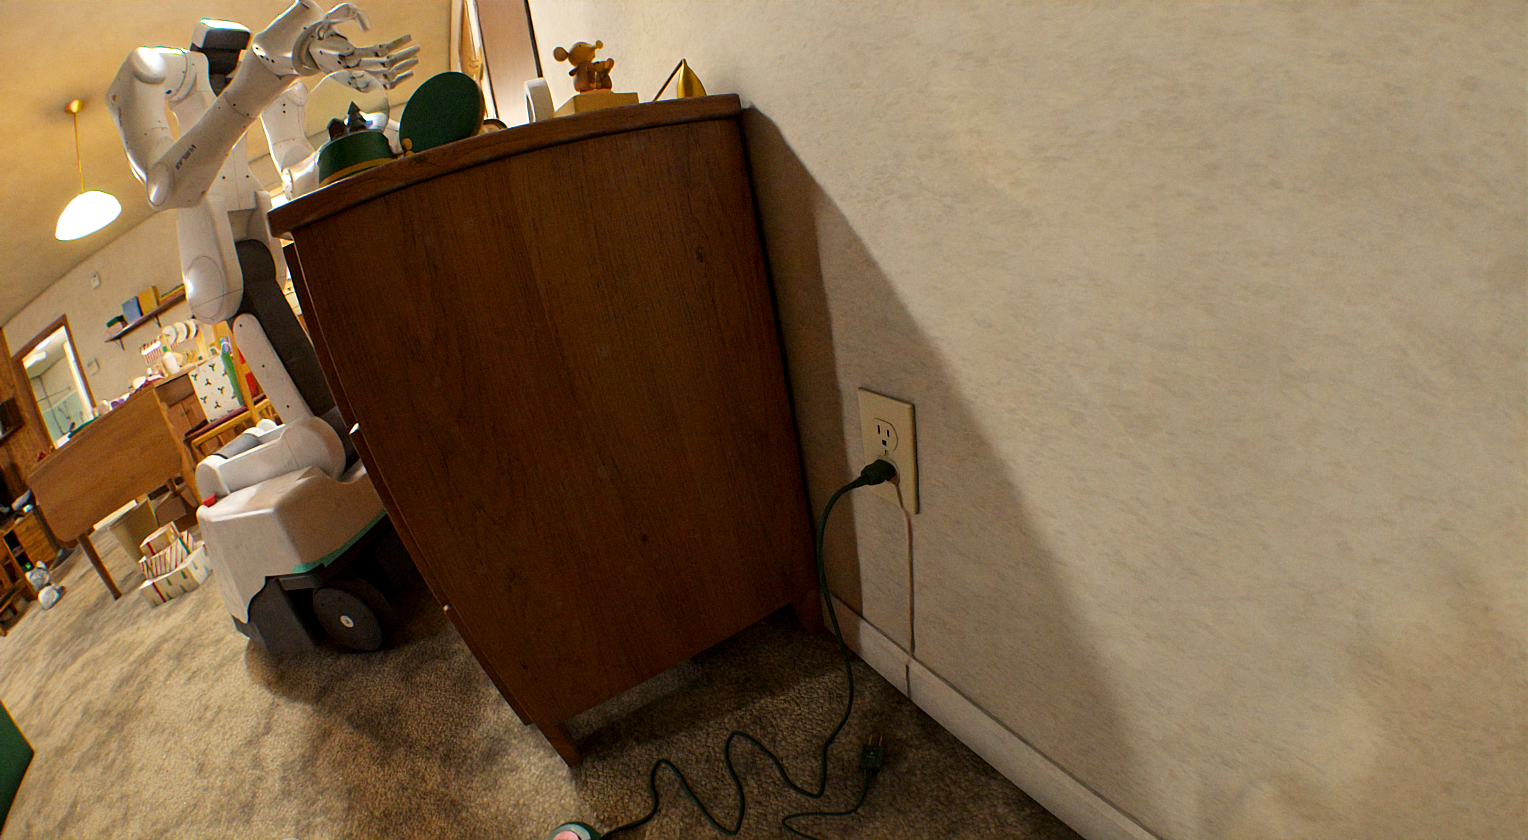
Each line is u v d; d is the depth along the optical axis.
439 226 0.367
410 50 0.419
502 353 0.431
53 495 0.907
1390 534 0.135
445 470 0.433
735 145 0.477
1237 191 0.164
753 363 0.570
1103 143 0.214
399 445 0.403
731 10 0.405
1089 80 0.201
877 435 0.492
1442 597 0.107
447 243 0.375
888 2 0.275
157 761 0.534
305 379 0.813
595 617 0.563
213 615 1.038
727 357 0.552
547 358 0.454
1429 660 0.112
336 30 0.401
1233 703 0.240
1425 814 0.094
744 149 0.495
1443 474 0.105
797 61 0.374
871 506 0.561
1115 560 0.310
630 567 0.568
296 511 0.701
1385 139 0.088
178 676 0.788
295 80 0.452
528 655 0.532
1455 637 0.098
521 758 0.626
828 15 0.322
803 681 0.692
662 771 0.593
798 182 0.449
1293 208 0.142
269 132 0.725
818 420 0.588
